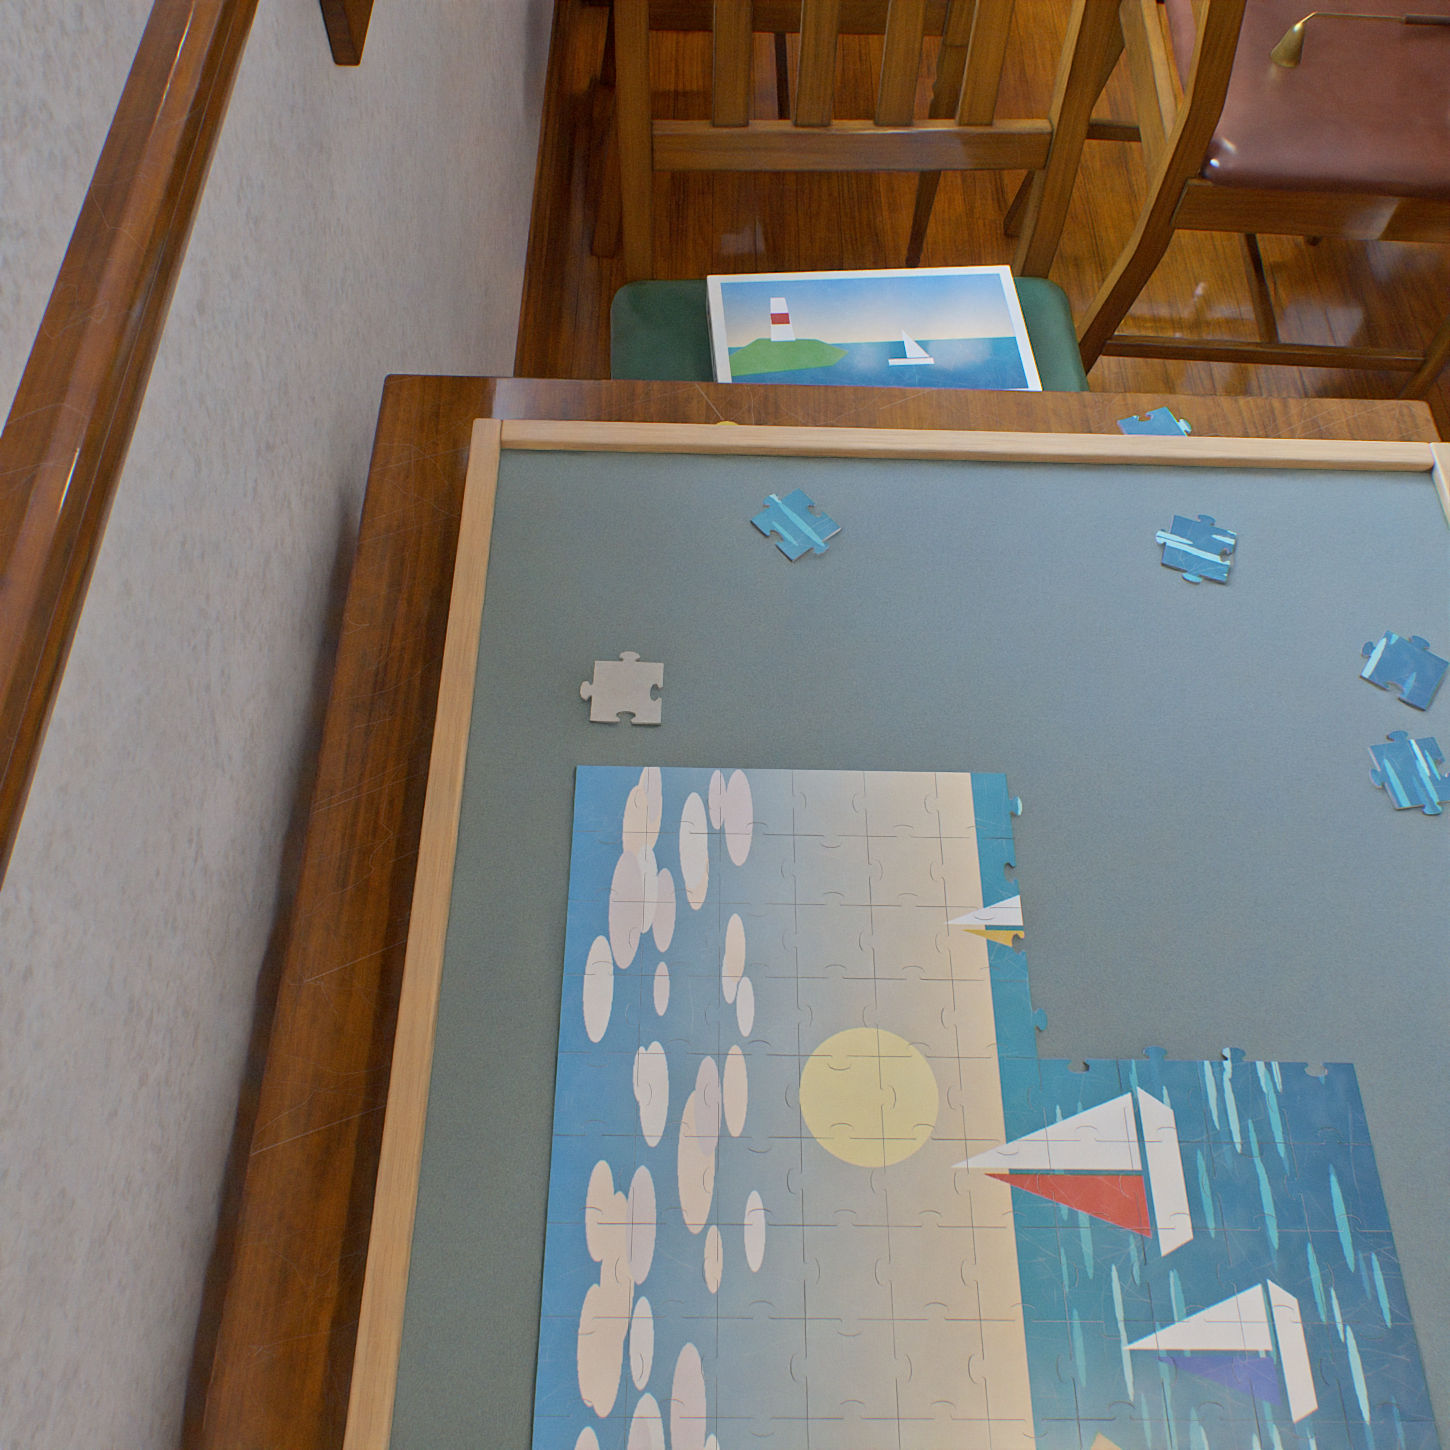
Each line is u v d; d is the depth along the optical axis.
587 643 0.674
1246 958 0.603
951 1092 0.567
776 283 1.189
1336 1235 0.543
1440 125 1.405
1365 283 1.944
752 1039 0.575
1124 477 0.739
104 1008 0.507
